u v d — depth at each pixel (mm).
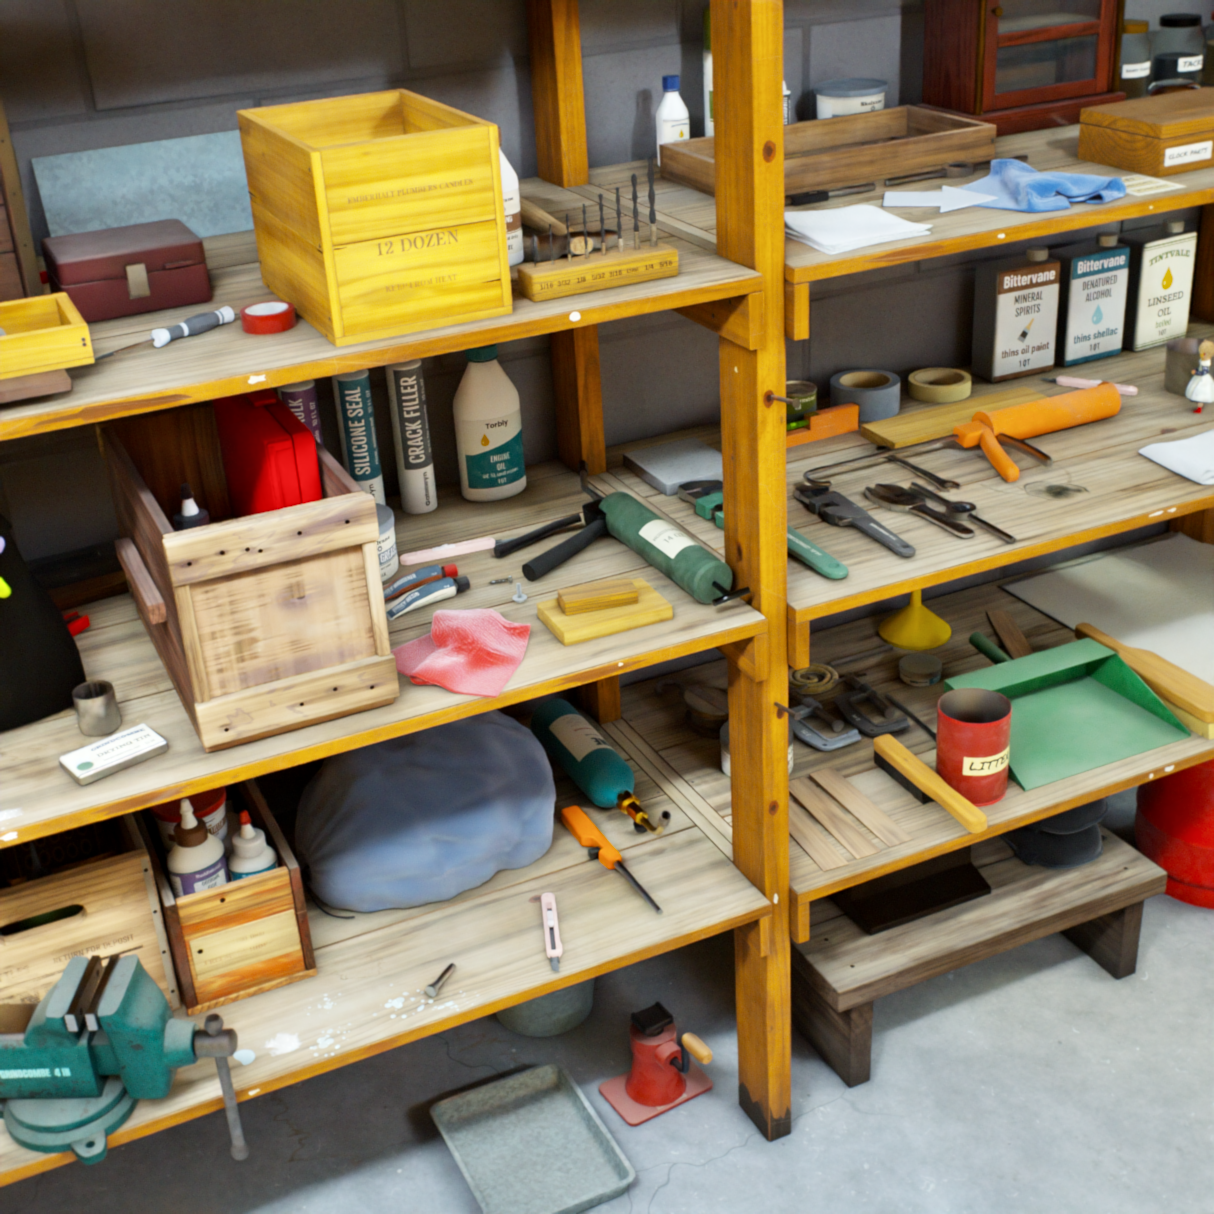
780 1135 2365
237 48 2056
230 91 2072
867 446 2436
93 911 1927
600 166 2326
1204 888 2759
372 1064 2555
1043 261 2599
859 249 1843
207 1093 1896
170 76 2035
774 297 1817
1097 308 2671
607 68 2275
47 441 2144
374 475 2257
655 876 2218
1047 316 2631
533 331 1687
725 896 2169
